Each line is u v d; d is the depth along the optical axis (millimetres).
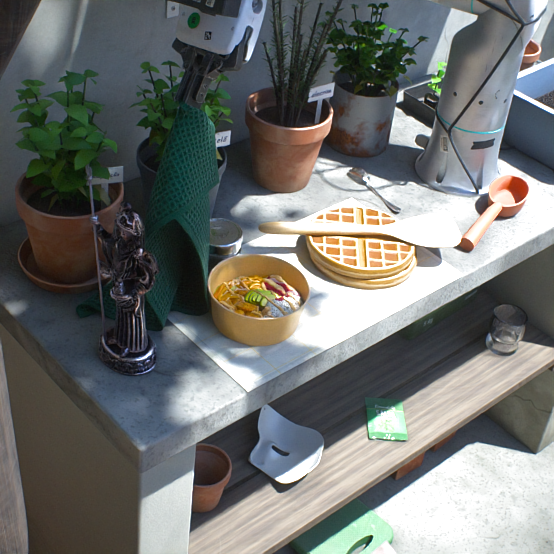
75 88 1601
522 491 2439
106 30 1583
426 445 2063
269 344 1470
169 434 1324
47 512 1745
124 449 1333
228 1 1210
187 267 1569
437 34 2178
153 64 1684
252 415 2074
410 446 2051
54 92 1473
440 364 2254
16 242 1605
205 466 1898
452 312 2382
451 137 1796
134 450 1310
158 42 1667
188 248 1557
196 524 1847
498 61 1678
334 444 2035
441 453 2510
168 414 1349
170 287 1472
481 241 1736
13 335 1499
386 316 1551
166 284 1460
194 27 1294
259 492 1920
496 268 1726
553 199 1866
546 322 2363
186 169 1321
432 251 1699
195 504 1847
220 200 1754
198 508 1855
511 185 1836
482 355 2291
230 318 1443
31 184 1526
